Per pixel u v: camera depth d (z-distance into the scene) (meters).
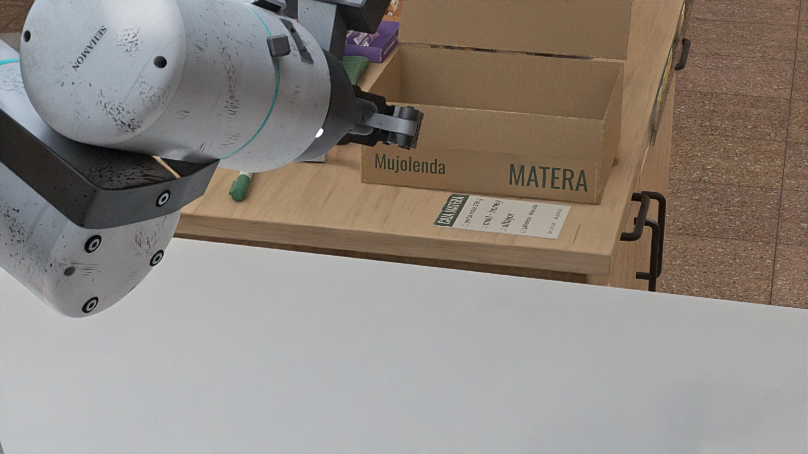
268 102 1.113
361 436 1.775
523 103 2.617
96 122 1.025
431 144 2.431
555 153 2.401
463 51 2.606
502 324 1.985
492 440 1.771
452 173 2.440
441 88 2.633
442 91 2.635
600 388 1.863
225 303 2.022
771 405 1.837
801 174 4.650
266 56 1.106
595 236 2.329
